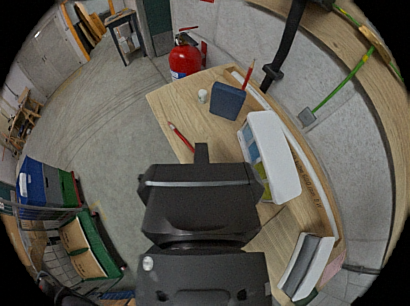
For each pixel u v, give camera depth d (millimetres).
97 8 1640
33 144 1128
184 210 84
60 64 1209
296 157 258
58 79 1449
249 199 90
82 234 687
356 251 130
